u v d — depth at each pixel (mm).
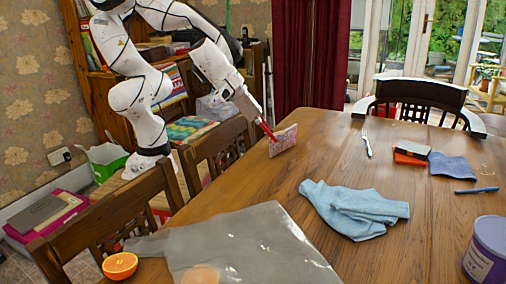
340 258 590
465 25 2790
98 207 596
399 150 944
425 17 2952
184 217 728
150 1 843
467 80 2950
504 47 2671
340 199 714
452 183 798
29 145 1741
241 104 879
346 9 1974
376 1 3139
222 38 907
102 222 607
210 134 913
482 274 477
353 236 622
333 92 2255
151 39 2286
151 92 941
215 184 855
